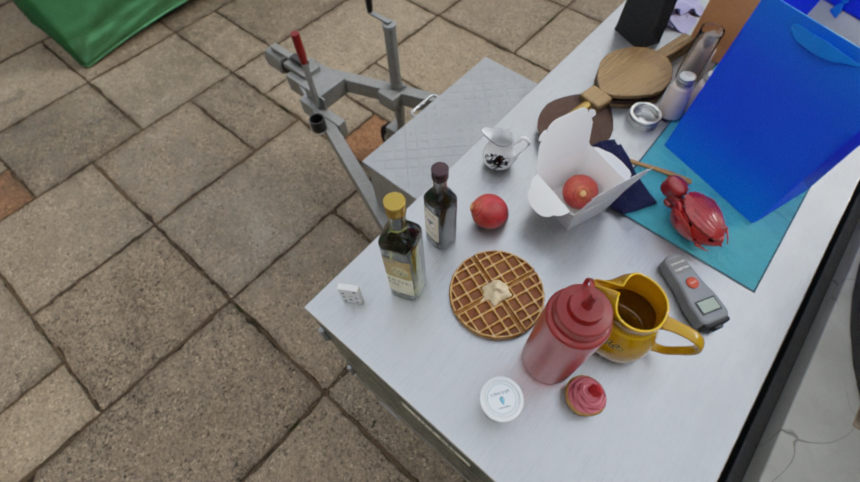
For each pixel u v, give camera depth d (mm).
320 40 2792
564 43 2741
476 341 790
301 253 2026
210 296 1927
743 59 786
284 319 1869
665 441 704
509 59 2675
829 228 896
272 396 1712
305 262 2003
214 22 2901
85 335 1847
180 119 2464
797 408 728
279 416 1676
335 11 2941
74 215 2151
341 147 1723
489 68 1584
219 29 2864
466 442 708
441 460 1592
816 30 677
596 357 773
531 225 910
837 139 713
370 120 2439
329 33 2826
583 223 911
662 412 726
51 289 1955
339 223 2104
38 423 1676
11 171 2301
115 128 2436
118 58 2732
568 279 848
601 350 741
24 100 2558
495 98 1507
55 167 2304
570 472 685
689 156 964
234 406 1696
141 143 2379
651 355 773
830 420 718
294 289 1937
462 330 801
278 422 1665
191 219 2129
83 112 2502
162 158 2324
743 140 845
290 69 1927
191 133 2410
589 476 682
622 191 836
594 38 1206
